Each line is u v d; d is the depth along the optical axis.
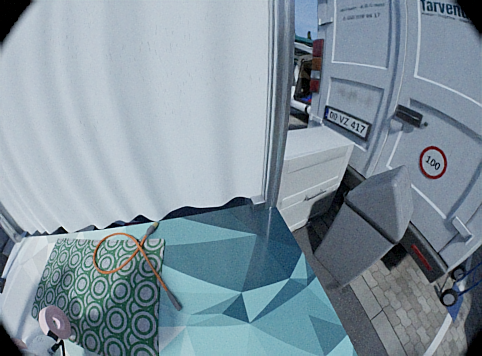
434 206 0.524
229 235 0.325
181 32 0.165
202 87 0.225
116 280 0.217
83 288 0.180
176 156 0.303
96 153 0.228
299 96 4.085
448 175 0.420
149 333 0.155
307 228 1.343
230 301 0.218
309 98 3.628
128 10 0.110
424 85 0.427
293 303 0.210
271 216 0.364
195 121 0.261
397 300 0.669
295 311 0.199
